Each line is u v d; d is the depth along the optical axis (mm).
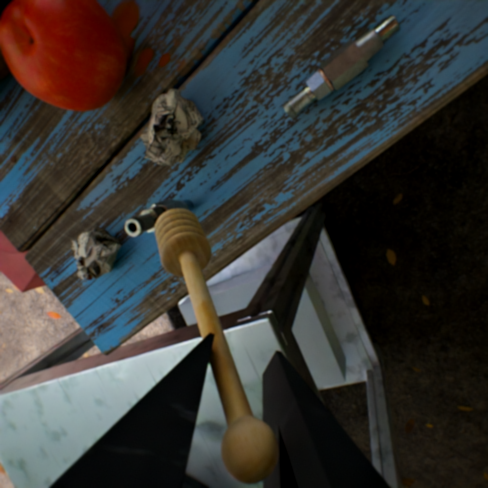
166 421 63
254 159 290
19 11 236
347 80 246
